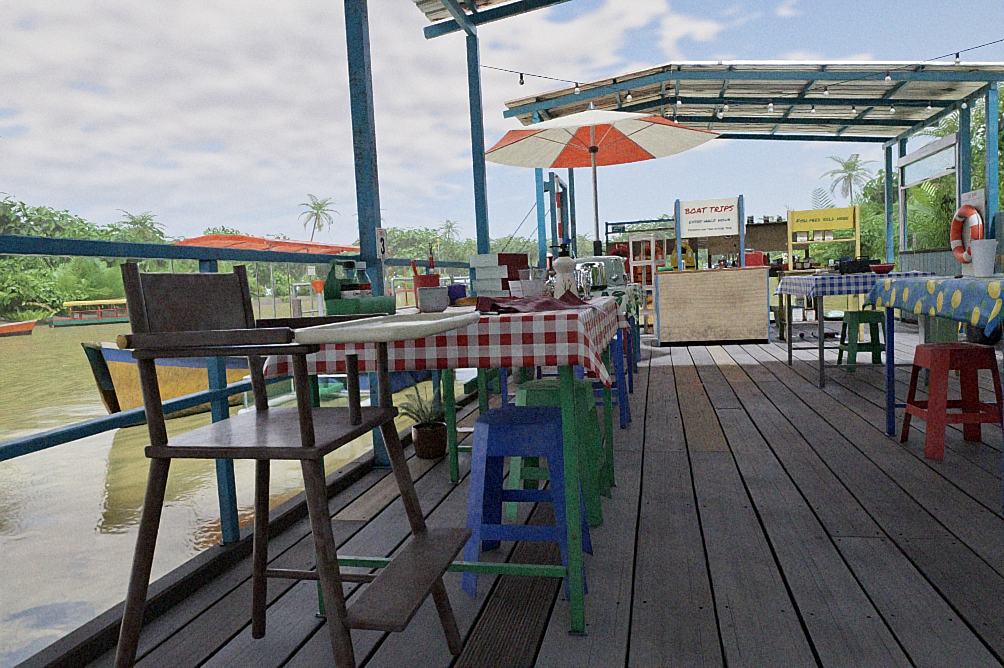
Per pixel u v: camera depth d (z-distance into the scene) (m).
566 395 1.512
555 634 1.557
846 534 2.044
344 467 2.932
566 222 9.688
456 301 2.426
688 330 7.443
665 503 2.405
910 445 2.988
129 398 6.988
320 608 1.700
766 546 1.988
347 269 1.700
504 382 3.717
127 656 1.134
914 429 3.267
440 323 1.096
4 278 46.688
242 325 1.411
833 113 8.681
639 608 1.658
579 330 1.447
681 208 7.395
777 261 9.455
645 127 5.992
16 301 46.640
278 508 2.417
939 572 1.758
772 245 9.873
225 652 1.551
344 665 1.040
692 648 1.469
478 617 1.673
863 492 2.411
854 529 2.078
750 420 3.662
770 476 2.652
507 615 1.657
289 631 1.633
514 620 1.634
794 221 7.142
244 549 2.123
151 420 1.135
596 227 6.147
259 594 1.545
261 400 1.438
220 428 1.255
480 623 1.626
